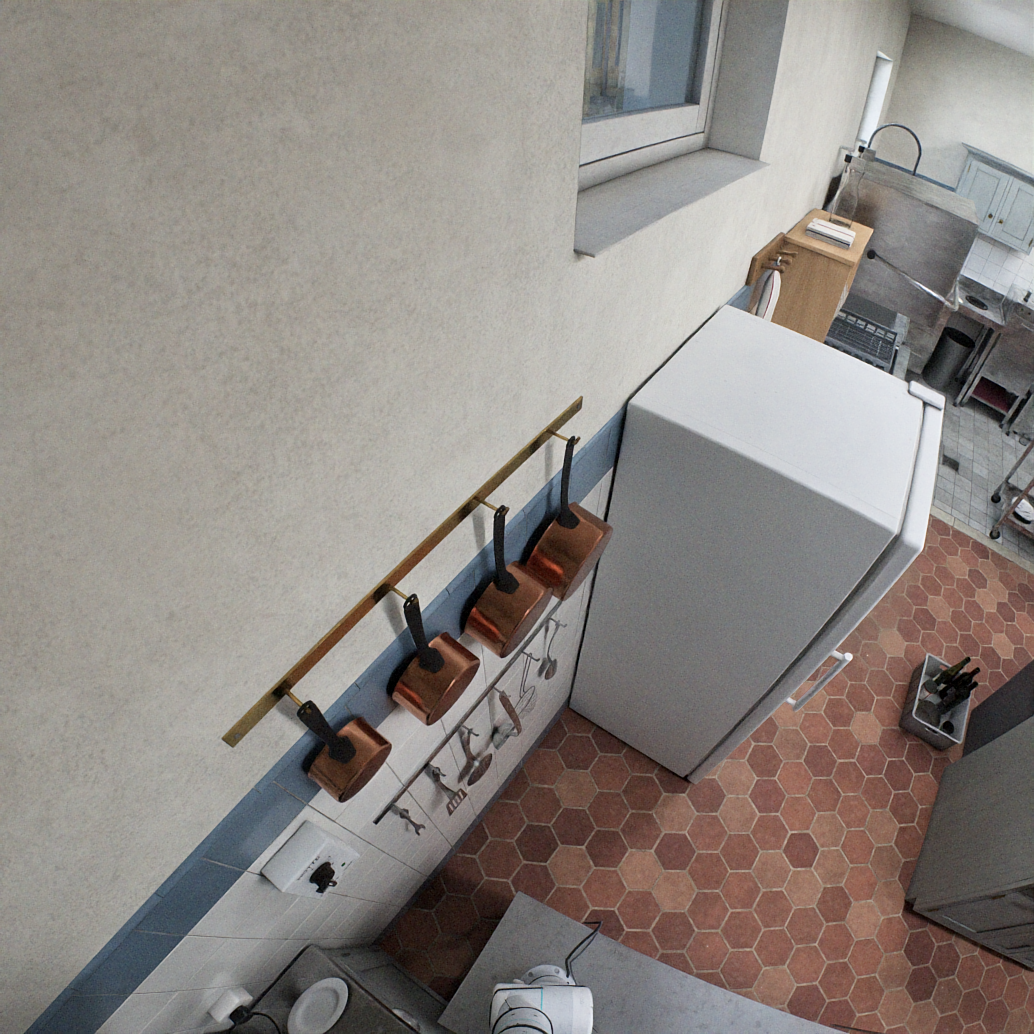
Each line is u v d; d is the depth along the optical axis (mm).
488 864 2018
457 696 908
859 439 1077
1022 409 3648
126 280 277
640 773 2263
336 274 417
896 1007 1530
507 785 2215
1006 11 1440
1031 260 3266
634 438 1183
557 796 2203
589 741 2357
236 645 523
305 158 334
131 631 400
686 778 2243
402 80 354
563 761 2299
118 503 346
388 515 650
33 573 303
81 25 164
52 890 398
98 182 229
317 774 718
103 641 378
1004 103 2620
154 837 519
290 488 494
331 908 1135
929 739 2250
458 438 697
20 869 355
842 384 1207
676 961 1762
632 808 2166
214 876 652
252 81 267
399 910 1762
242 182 306
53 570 317
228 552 462
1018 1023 1346
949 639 2644
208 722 531
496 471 826
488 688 1283
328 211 376
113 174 233
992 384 4090
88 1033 499
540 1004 873
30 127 178
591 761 2299
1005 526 3195
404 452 617
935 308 2190
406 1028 995
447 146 432
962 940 1659
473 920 1875
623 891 1949
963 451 3691
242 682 555
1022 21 1472
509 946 1265
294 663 622
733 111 1103
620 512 1370
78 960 456
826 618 1159
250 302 364
